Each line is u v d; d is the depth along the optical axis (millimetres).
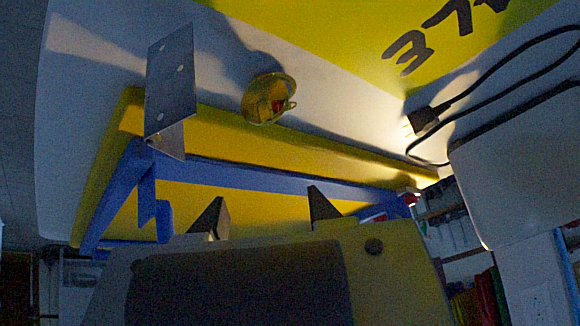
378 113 369
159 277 79
